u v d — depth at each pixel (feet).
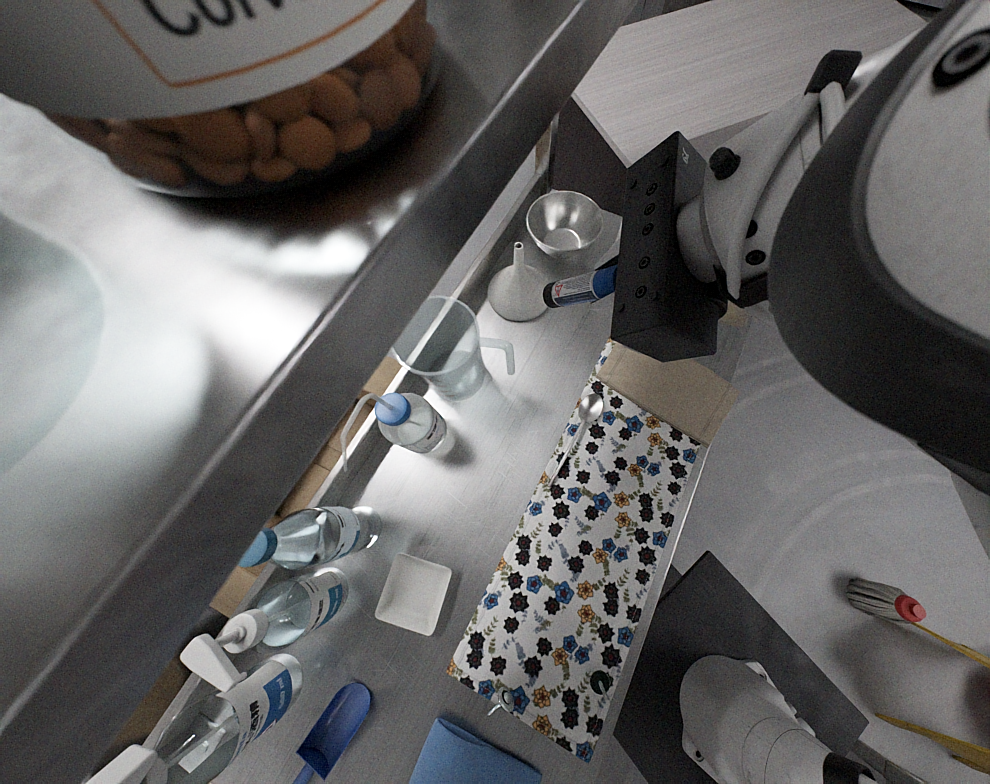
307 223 0.227
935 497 4.184
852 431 4.462
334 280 0.212
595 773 1.327
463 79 0.274
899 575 3.909
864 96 0.210
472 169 0.272
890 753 3.394
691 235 0.627
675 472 1.697
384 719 1.388
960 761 3.332
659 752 1.743
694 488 1.674
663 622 1.930
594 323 1.982
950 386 0.169
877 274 0.179
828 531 4.069
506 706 1.338
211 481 0.181
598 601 1.516
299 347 0.198
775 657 1.871
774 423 4.507
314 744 1.351
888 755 3.389
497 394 1.843
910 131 0.167
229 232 0.225
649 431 1.766
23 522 0.166
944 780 3.324
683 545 4.033
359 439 1.603
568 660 1.445
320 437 0.249
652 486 1.676
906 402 0.190
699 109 2.336
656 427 1.773
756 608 1.948
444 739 1.321
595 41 0.378
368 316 0.237
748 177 0.495
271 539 0.978
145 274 0.214
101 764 1.944
